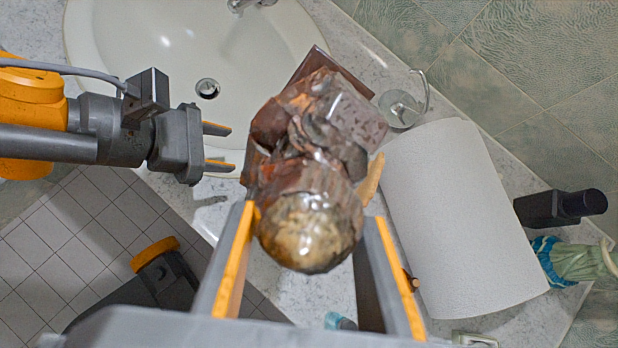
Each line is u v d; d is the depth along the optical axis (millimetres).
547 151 631
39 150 315
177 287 1203
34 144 311
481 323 602
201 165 447
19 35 622
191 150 443
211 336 64
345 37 713
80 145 336
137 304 1194
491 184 548
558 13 457
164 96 330
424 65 684
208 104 782
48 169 378
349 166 139
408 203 557
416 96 700
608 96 489
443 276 522
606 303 598
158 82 326
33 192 1337
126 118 353
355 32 719
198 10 761
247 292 1410
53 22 637
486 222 524
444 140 544
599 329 574
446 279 519
